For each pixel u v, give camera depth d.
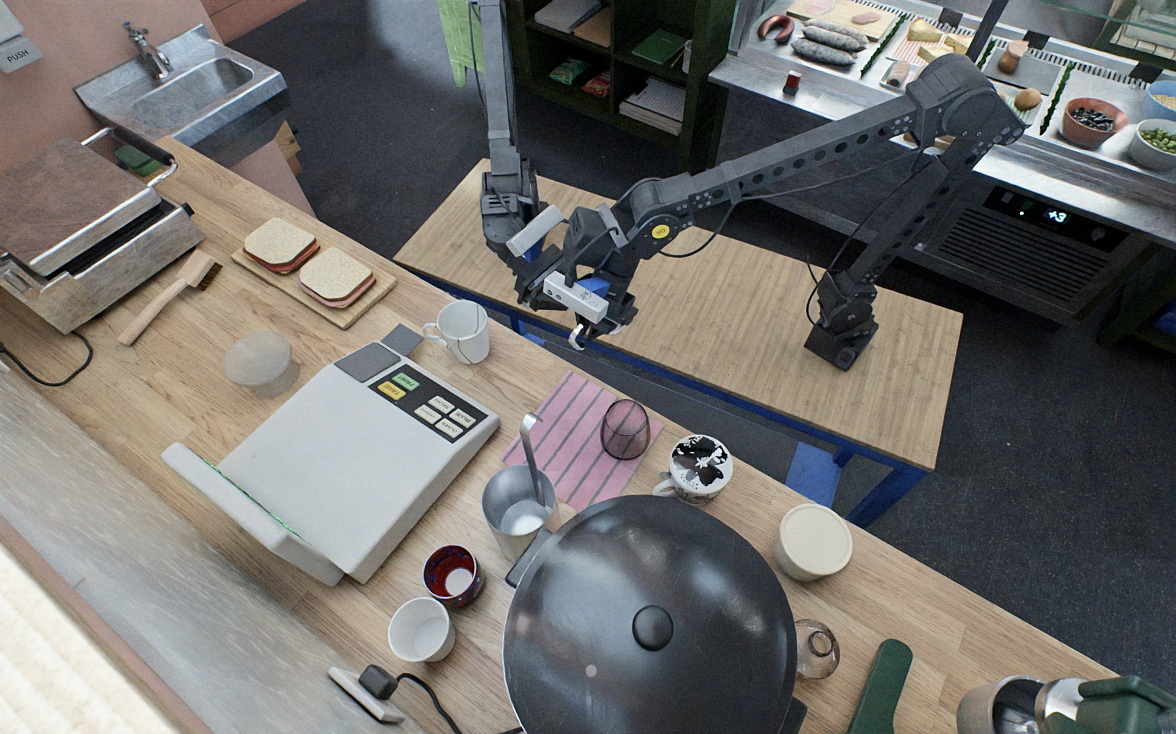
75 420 1.069
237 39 3.419
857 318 1.057
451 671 0.849
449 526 0.963
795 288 1.279
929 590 0.908
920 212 0.890
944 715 0.819
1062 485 1.947
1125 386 2.151
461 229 1.377
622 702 0.598
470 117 3.019
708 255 1.332
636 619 0.610
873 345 1.198
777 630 0.647
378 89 3.151
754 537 0.952
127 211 1.137
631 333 1.215
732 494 0.991
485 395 1.096
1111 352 2.232
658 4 2.562
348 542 0.871
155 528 0.731
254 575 0.922
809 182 2.350
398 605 0.897
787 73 2.095
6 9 1.352
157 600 0.476
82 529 0.505
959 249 2.197
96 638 0.357
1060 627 1.713
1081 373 2.181
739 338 1.208
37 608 0.360
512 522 0.955
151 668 0.376
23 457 0.582
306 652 0.708
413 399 1.019
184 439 1.048
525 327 2.091
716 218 2.622
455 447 0.957
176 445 0.806
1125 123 1.810
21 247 1.066
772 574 0.684
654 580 0.659
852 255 2.501
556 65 2.917
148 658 0.379
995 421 2.075
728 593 0.657
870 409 1.118
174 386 1.107
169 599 0.502
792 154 0.760
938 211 2.158
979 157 0.817
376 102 3.089
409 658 0.787
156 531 0.719
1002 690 0.655
